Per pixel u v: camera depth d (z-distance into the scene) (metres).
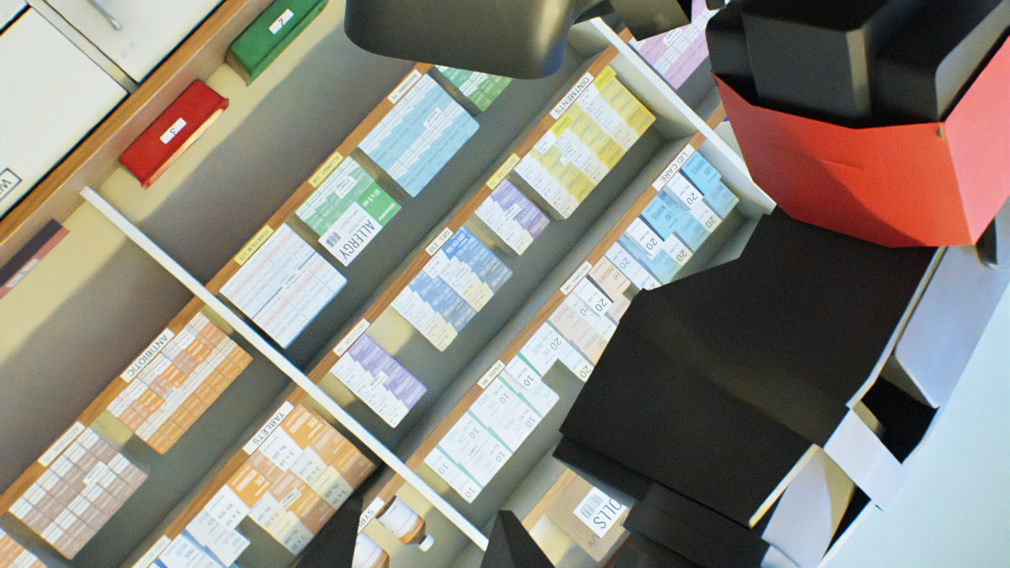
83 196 2.324
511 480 2.696
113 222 2.335
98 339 2.516
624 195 2.713
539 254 2.719
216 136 2.573
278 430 2.415
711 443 0.295
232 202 2.577
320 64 2.622
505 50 0.275
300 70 2.613
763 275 0.309
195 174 2.562
